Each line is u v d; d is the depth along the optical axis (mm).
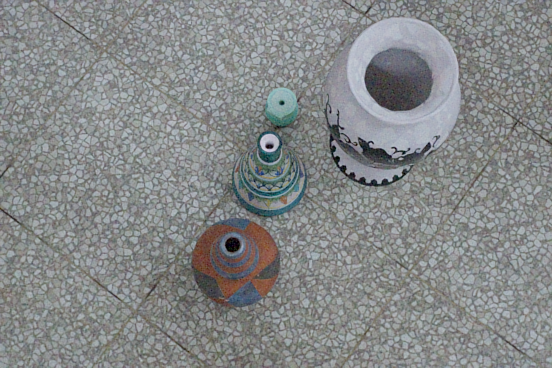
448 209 1610
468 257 1593
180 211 1607
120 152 1628
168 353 1559
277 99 1584
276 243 1597
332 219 1605
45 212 1606
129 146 1630
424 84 1490
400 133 1331
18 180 1617
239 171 1554
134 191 1614
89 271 1586
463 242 1598
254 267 1409
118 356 1557
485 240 1599
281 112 1577
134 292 1579
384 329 1568
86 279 1583
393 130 1330
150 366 1554
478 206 1611
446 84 1297
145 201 1611
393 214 1608
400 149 1347
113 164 1624
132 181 1618
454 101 1354
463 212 1609
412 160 1376
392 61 1484
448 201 1613
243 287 1430
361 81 1310
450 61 1299
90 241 1596
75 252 1592
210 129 1637
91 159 1625
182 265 1588
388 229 1602
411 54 1454
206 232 1464
